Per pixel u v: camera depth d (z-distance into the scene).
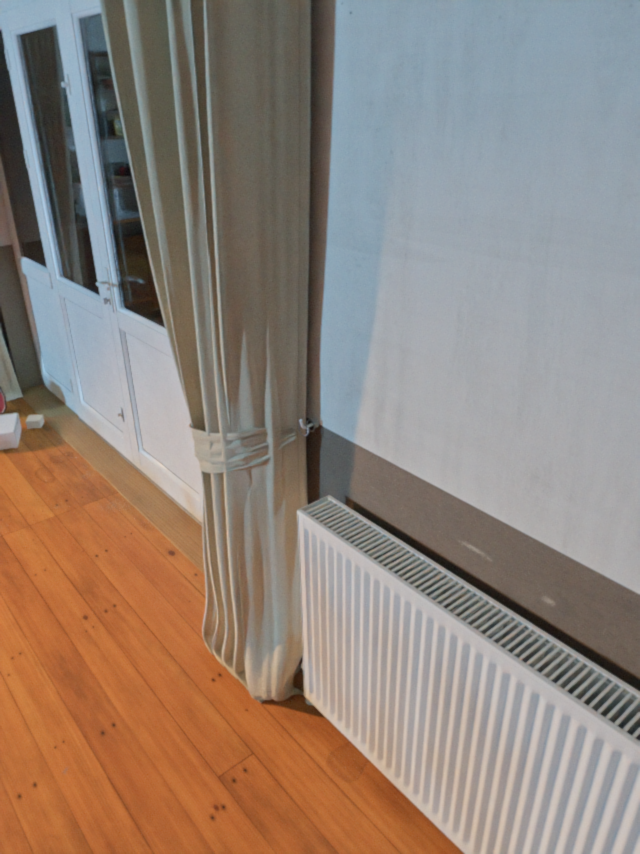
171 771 1.939
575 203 1.058
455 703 1.466
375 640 1.654
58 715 2.120
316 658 1.932
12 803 1.850
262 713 2.120
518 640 1.322
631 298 1.035
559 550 1.299
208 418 1.823
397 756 1.739
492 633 1.380
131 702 2.165
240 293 1.591
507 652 1.293
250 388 1.726
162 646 2.385
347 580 1.667
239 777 1.919
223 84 1.350
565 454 1.220
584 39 0.968
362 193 1.422
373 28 1.263
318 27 1.373
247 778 1.916
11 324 4.305
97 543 2.942
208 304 1.684
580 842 1.286
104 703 2.162
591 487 1.198
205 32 1.299
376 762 1.836
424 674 1.529
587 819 1.251
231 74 1.344
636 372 1.065
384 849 1.725
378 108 1.315
